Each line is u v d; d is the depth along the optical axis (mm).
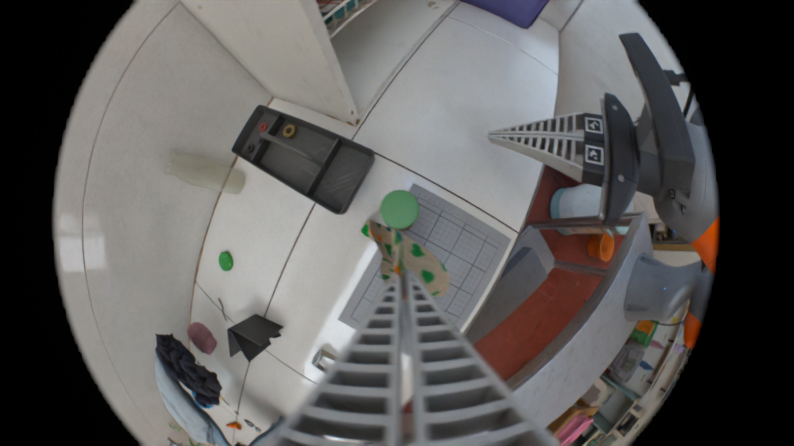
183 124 220
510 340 1193
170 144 212
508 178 354
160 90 135
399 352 57
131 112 99
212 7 88
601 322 299
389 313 86
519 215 349
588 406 456
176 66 137
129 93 76
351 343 63
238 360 376
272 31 150
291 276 375
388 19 376
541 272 972
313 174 315
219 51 196
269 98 392
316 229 376
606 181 99
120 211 137
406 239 151
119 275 141
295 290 373
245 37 167
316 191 313
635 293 253
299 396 360
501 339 1200
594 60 342
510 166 355
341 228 372
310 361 363
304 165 317
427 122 371
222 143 338
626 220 382
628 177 74
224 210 396
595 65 359
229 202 395
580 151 127
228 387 375
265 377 368
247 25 138
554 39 357
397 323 72
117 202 127
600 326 298
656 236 905
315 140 318
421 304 84
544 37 360
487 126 362
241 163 398
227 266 377
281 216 382
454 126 367
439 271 144
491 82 366
